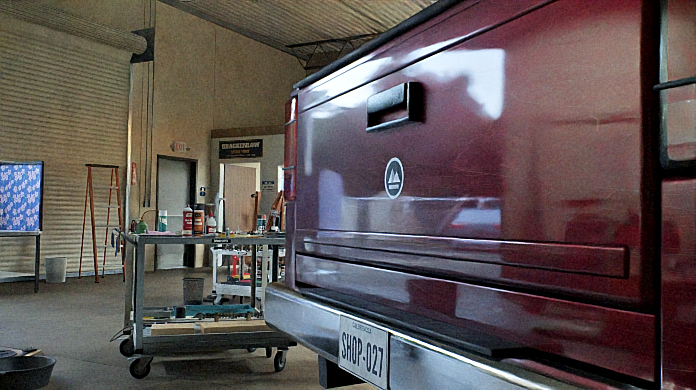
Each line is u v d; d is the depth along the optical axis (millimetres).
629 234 1013
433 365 1376
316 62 16442
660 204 977
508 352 1222
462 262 1439
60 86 10277
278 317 2387
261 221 7895
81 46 10615
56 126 10215
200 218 4547
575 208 1123
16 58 9630
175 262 12747
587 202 1097
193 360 4533
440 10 1562
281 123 15660
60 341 5134
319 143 2289
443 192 1521
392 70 1770
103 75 11012
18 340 5145
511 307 1293
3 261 9450
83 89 10661
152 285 9465
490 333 1354
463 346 1294
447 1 1520
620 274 1020
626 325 1026
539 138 1215
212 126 13495
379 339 1609
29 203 8543
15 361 3959
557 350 1168
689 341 922
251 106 14640
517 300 1276
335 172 2143
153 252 12065
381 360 1596
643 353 995
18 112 9657
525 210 1246
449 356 1324
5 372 3585
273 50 15377
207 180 13359
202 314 4516
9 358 3945
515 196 1275
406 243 1667
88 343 5073
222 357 4647
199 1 12652
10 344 4981
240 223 13904
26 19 9471
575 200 1124
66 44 10381
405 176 1695
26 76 9771
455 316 1477
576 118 1127
